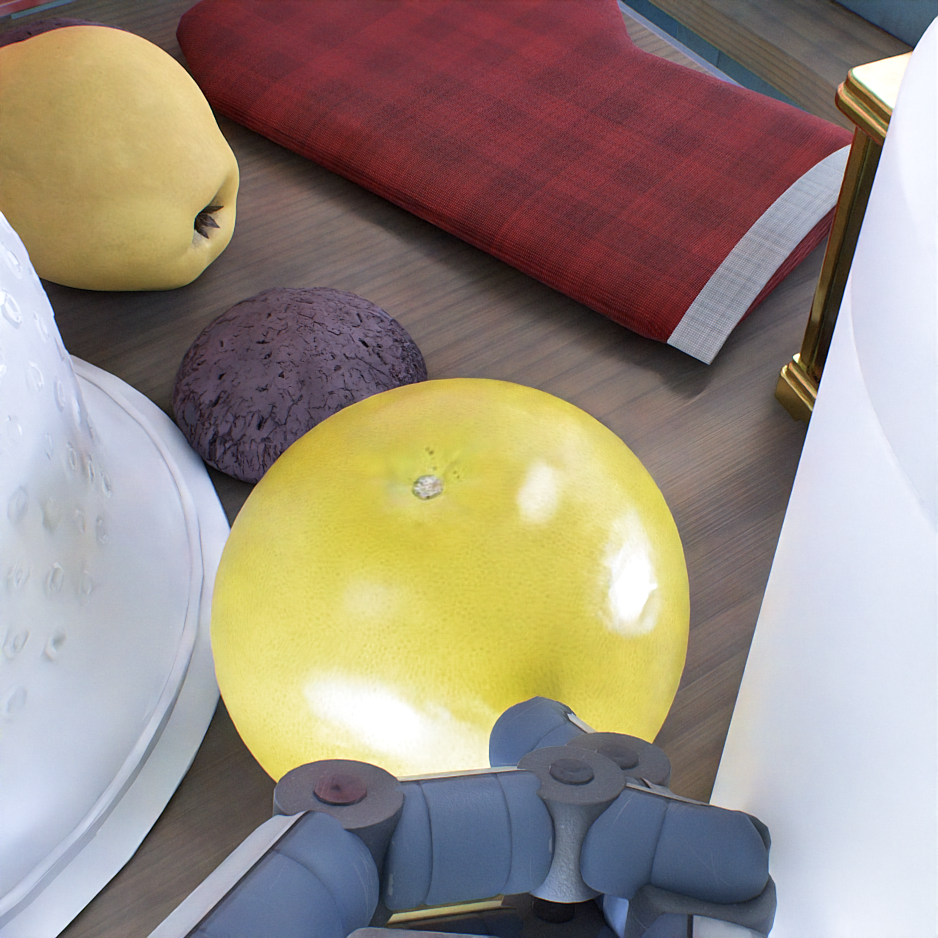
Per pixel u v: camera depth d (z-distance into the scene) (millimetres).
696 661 332
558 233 421
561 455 257
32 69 371
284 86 475
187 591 331
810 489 162
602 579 246
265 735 252
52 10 544
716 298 397
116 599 307
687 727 319
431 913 182
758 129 460
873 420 135
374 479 253
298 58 488
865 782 156
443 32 500
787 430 388
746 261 401
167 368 401
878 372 131
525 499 247
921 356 120
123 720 301
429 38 497
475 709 236
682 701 324
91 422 313
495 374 401
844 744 158
